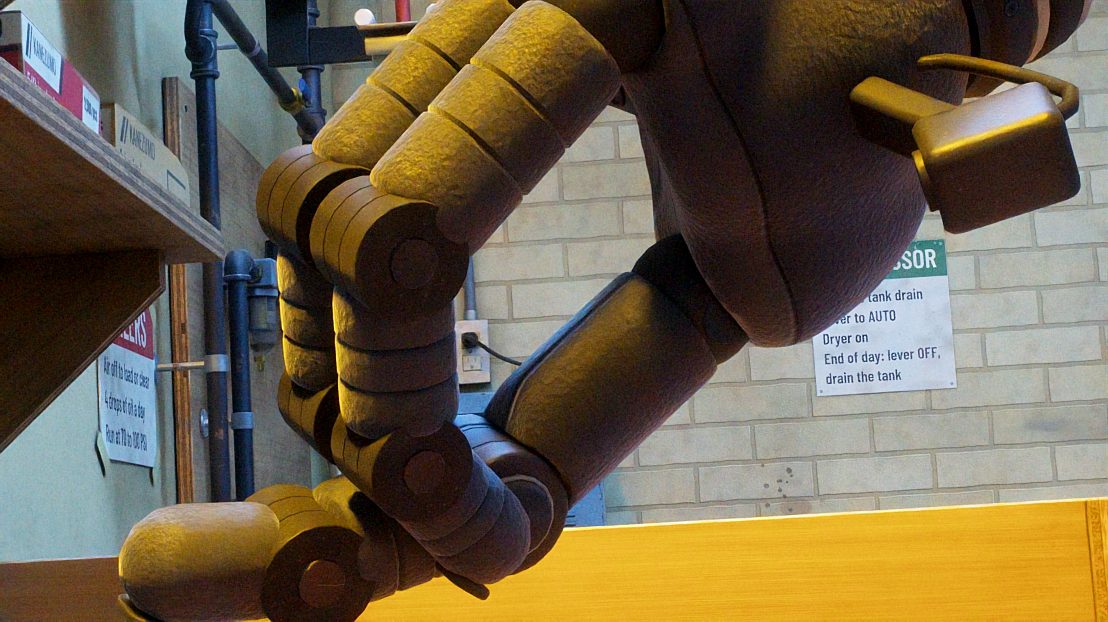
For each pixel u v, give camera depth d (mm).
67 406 1819
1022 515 636
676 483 3581
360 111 408
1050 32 438
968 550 636
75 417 1843
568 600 640
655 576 640
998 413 3565
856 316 3596
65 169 1092
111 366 1971
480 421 435
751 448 3581
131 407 2040
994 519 636
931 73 416
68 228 1267
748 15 393
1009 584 634
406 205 376
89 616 648
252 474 2275
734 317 429
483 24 408
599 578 641
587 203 3648
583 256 3638
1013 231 3601
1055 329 3577
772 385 3592
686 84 397
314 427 415
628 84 409
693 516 3573
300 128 2943
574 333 430
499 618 641
